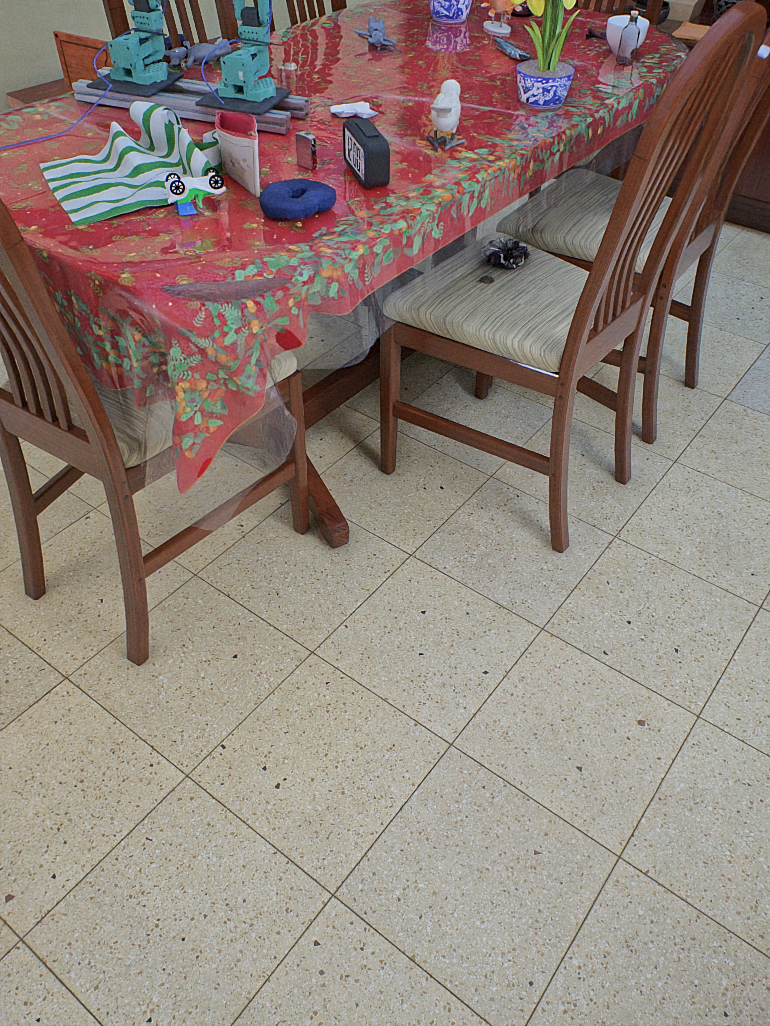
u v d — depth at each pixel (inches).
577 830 55.16
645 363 79.15
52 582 69.69
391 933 50.39
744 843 54.77
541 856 53.88
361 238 49.76
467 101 67.57
